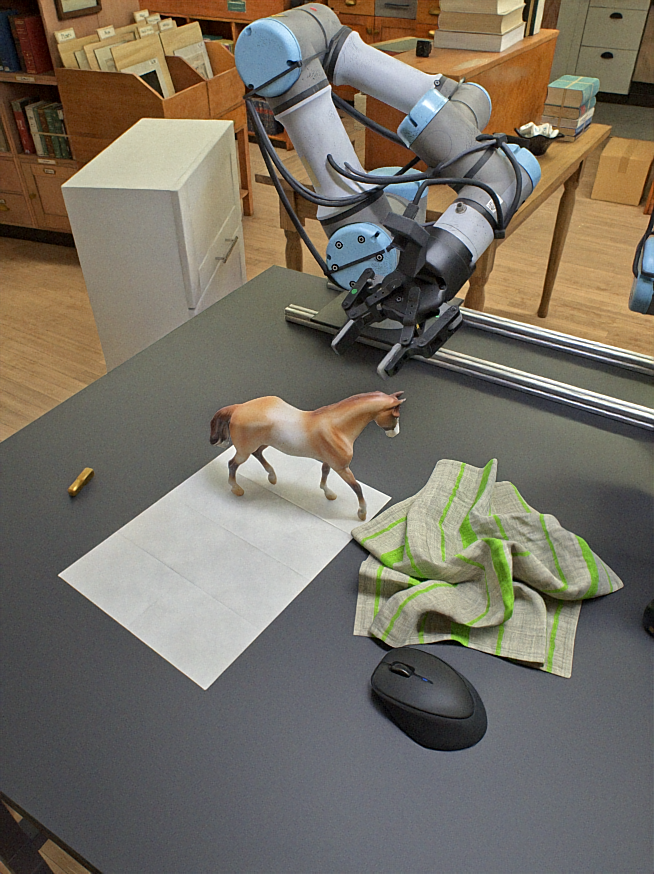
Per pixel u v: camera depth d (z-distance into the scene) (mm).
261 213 3820
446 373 959
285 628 626
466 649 608
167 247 2019
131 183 1949
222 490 771
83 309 2940
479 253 742
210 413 886
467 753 535
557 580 618
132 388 931
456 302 1069
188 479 786
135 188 1916
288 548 702
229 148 2459
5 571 680
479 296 1920
